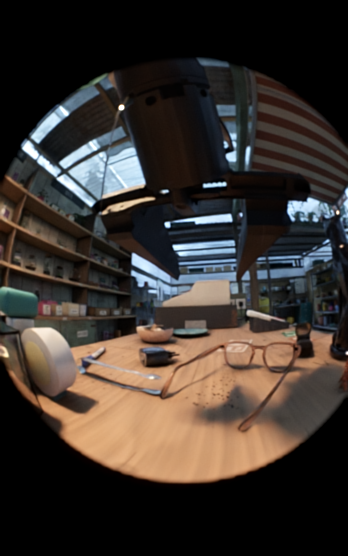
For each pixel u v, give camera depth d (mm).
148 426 103
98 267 2212
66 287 1733
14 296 107
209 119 67
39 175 1129
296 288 5686
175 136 69
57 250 1427
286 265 5653
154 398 159
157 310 865
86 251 1876
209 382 205
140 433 90
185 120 63
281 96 496
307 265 5819
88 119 943
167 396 166
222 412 125
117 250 2525
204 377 225
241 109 818
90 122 982
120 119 1045
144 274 4211
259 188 98
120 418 108
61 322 1183
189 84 52
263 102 658
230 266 6019
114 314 2201
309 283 5357
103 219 121
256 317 591
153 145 73
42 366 96
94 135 1178
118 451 59
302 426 60
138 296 3802
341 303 188
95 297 2298
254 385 175
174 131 67
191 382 209
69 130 953
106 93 690
